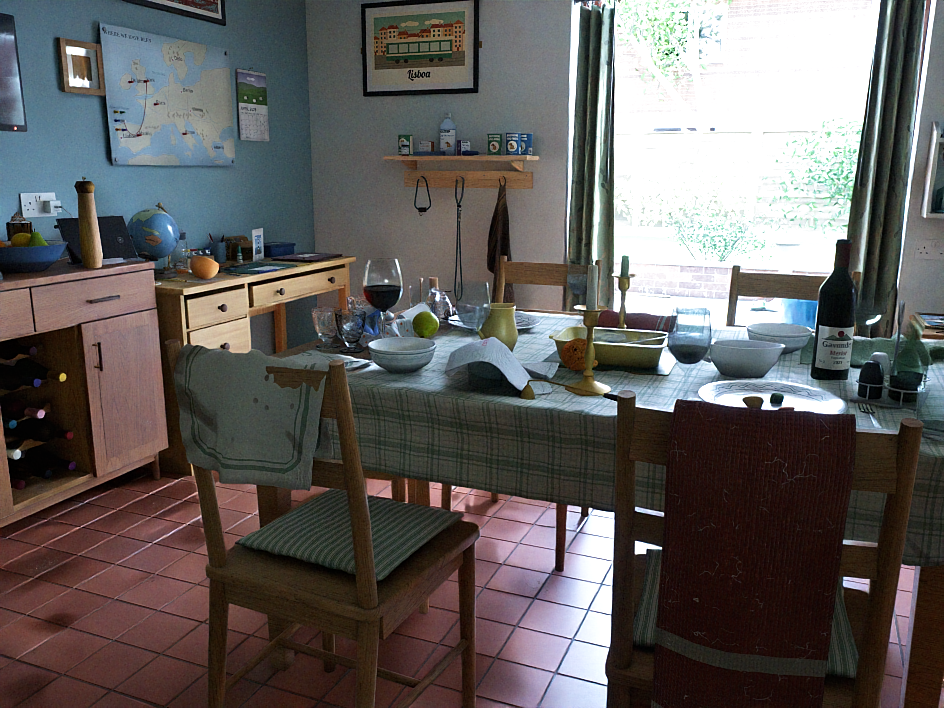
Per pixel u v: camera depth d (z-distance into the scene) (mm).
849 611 1392
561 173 4026
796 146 13520
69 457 2842
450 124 4131
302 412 1278
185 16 3568
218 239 3902
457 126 4184
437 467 1603
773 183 13780
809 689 1046
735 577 1026
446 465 1597
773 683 1050
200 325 3140
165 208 3565
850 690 1180
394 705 1848
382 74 4273
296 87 4366
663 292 7825
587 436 1467
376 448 1661
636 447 1089
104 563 2501
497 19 3990
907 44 3455
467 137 4176
